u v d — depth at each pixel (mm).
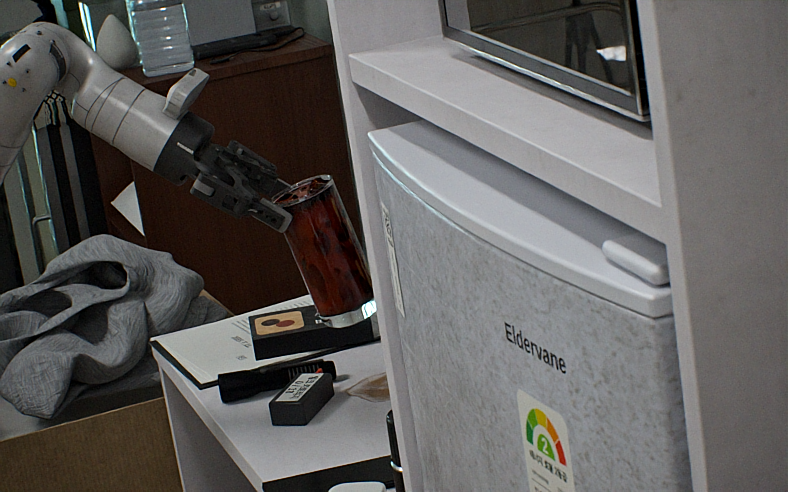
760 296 1091
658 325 1129
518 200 1337
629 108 1226
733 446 1107
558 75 1322
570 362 1229
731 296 1085
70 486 2869
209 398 2515
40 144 3770
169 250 3418
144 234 3410
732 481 1112
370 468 2212
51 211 3806
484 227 1301
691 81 1049
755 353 1098
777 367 1105
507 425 1351
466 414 1434
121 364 2915
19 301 3076
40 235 4183
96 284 3124
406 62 1533
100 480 2884
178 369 2626
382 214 1584
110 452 2880
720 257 1078
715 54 1050
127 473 2897
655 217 1102
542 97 1364
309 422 2391
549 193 1342
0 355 2956
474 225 1317
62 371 2870
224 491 2837
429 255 1435
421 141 1522
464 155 1466
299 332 2598
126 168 3757
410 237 1482
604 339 1182
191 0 3507
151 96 2189
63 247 3829
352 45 1595
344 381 2504
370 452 2279
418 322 1518
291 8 4441
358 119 1611
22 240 4879
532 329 1269
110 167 3747
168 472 2920
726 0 1045
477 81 1438
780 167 1077
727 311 1087
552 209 1307
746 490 1117
